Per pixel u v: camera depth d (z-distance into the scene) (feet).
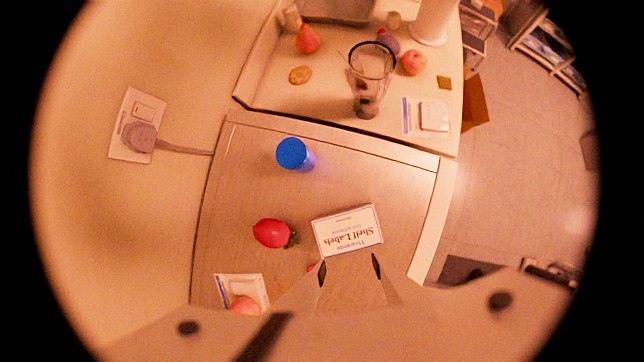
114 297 0.703
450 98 1.393
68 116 0.396
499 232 3.526
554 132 3.153
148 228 1.013
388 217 1.134
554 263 2.816
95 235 0.619
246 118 1.380
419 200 1.102
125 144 0.709
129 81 0.665
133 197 0.873
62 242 0.408
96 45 0.406
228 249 1.331
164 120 0.983
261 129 1.346
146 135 0.772
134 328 0.819
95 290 0.571
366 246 1.006
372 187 1.168
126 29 0.513
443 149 1.385
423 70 1.367
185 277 1.439
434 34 1.315
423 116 1.404
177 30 0.805
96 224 0.627
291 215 1.254
